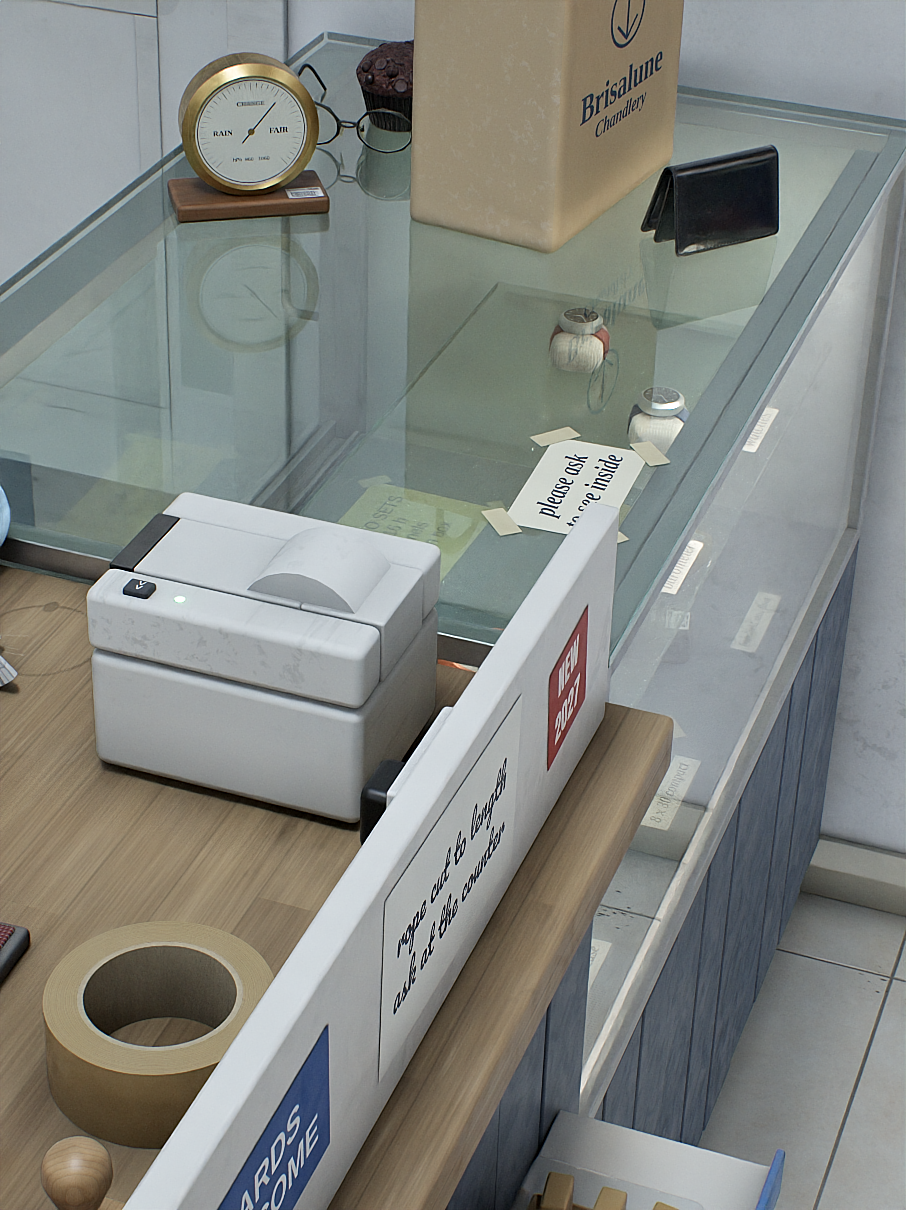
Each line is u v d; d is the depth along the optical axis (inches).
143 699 56.28
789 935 110.34
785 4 93.30
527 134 79.28
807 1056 103.66
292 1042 42.14
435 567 57.32
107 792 57.21
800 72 94.40
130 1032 50.33
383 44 89.99
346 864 55.20
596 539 55.96
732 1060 103.32
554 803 57.10
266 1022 41.94
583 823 56.73
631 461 69.03
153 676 55.84
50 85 111.28
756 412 72.52
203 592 55.40
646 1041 77.72
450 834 48.96
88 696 60.51
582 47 78.52
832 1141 99.46
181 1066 46.79
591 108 80.49
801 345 78.36
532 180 79.96
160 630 55.10
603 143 82.18
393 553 57.08
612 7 79.75
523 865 55.35
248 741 55.80
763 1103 101.20
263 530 57.82
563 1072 64.96
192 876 54.67
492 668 51.34
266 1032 41.73
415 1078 49.43
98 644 55.94
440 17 78.83
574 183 80.94
